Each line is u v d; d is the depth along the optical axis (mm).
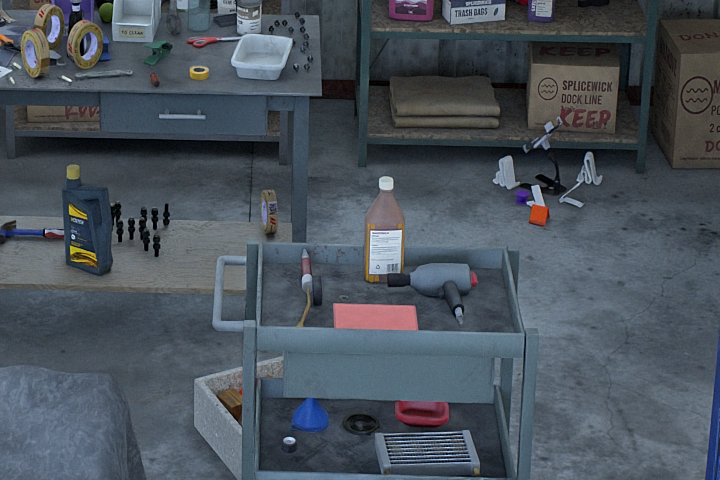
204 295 6980
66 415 3376
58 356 6600
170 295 6981
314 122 8354
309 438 5156
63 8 6799
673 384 6418
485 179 7835
